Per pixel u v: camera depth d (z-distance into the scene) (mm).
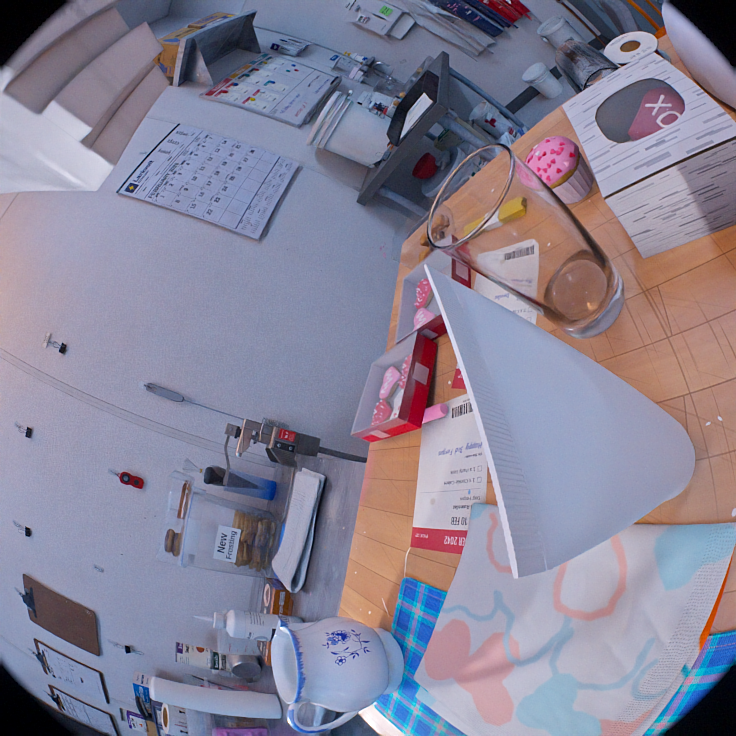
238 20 978
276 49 1366
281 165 1180
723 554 53
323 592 410
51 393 642
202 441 863
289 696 164
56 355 670
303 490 568
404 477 323
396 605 245
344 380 1125
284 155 1216
